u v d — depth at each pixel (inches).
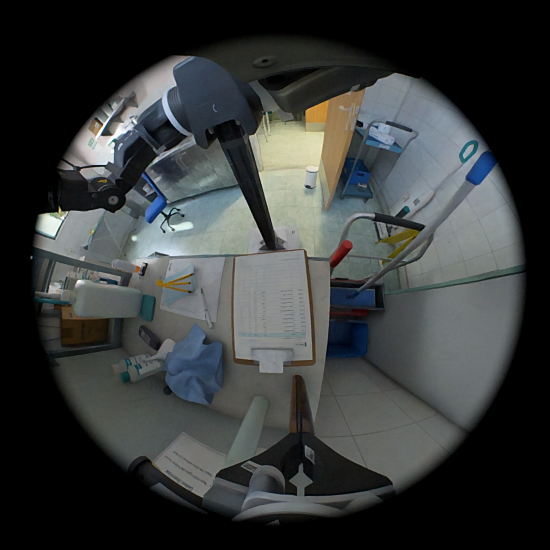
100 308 7.69
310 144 72.97
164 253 60.63
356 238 47.17
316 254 47.63
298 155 68.68
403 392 10.95
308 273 11.84
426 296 12.11
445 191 16.22
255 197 13.74
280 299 11.53
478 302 4.73
